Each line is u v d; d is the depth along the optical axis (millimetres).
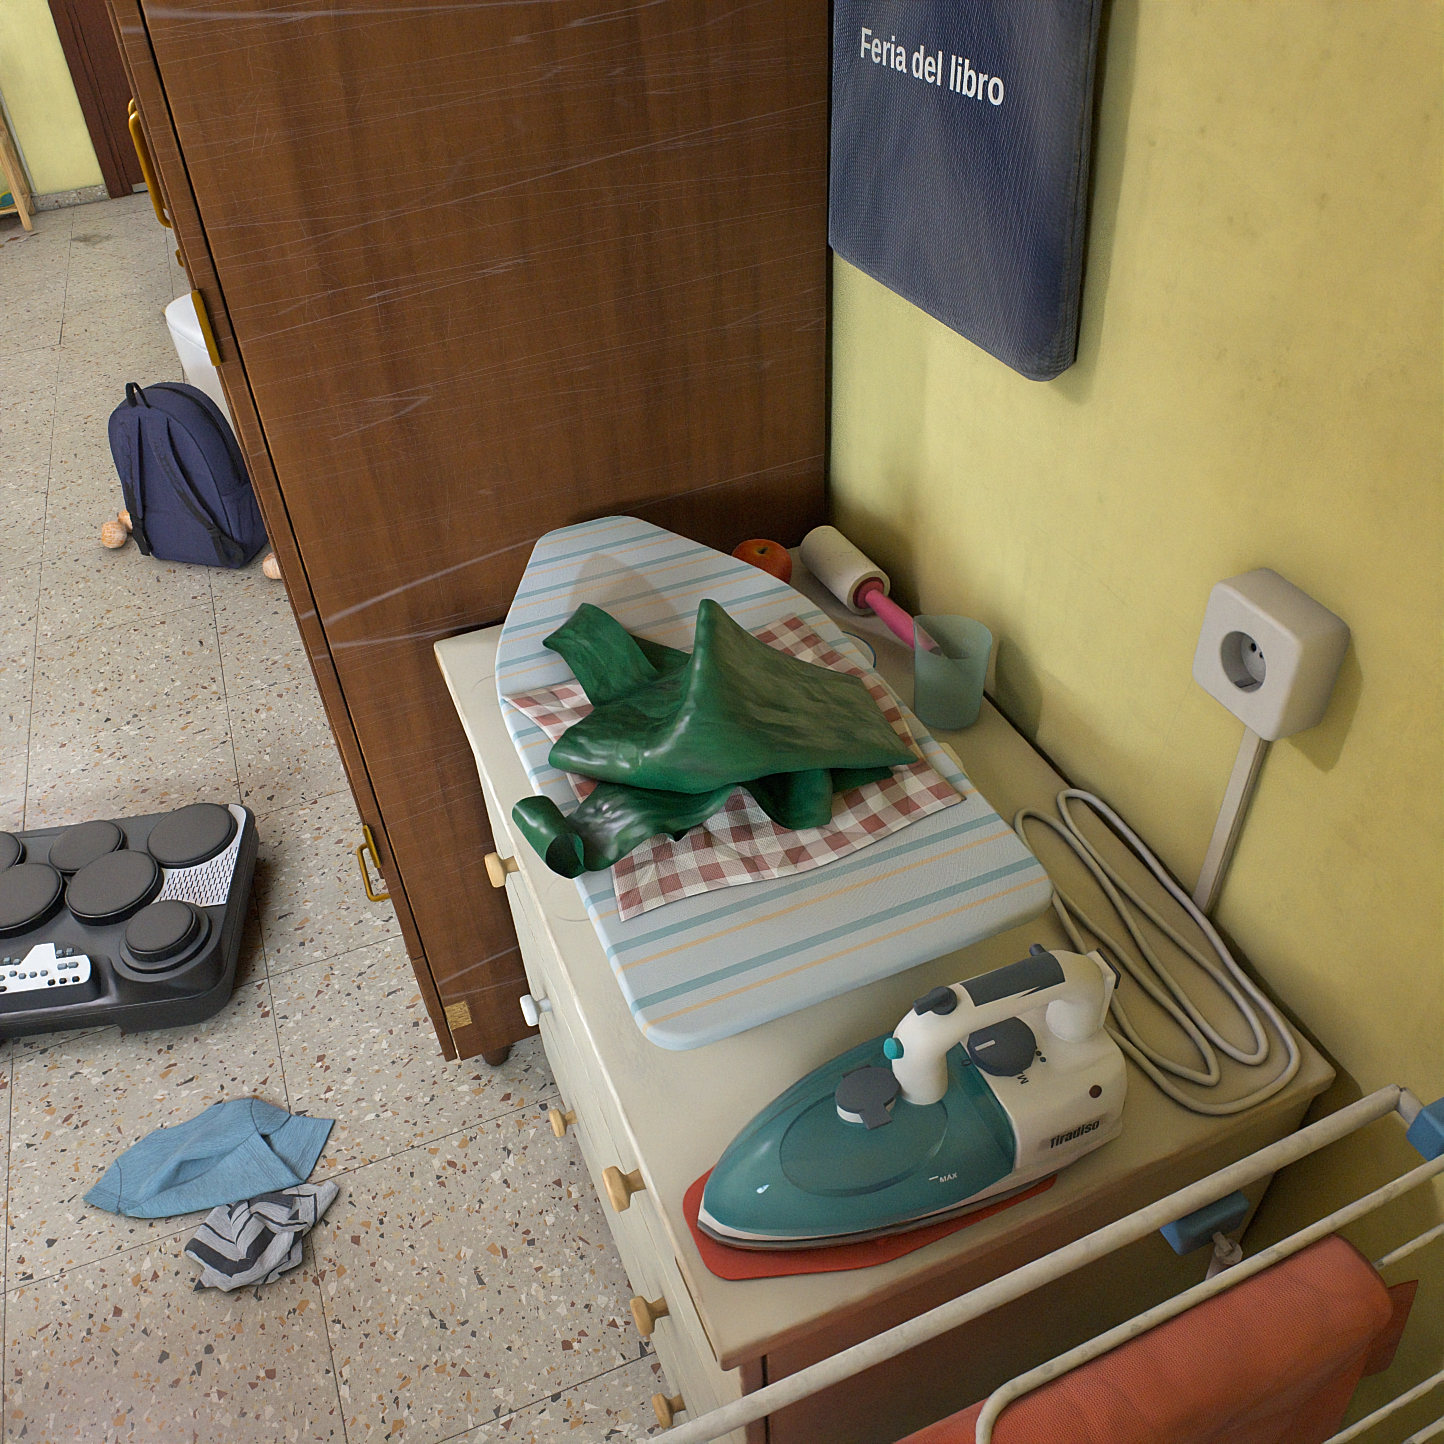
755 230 1132
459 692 1165
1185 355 774
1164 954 887
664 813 846
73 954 1777
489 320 1083
